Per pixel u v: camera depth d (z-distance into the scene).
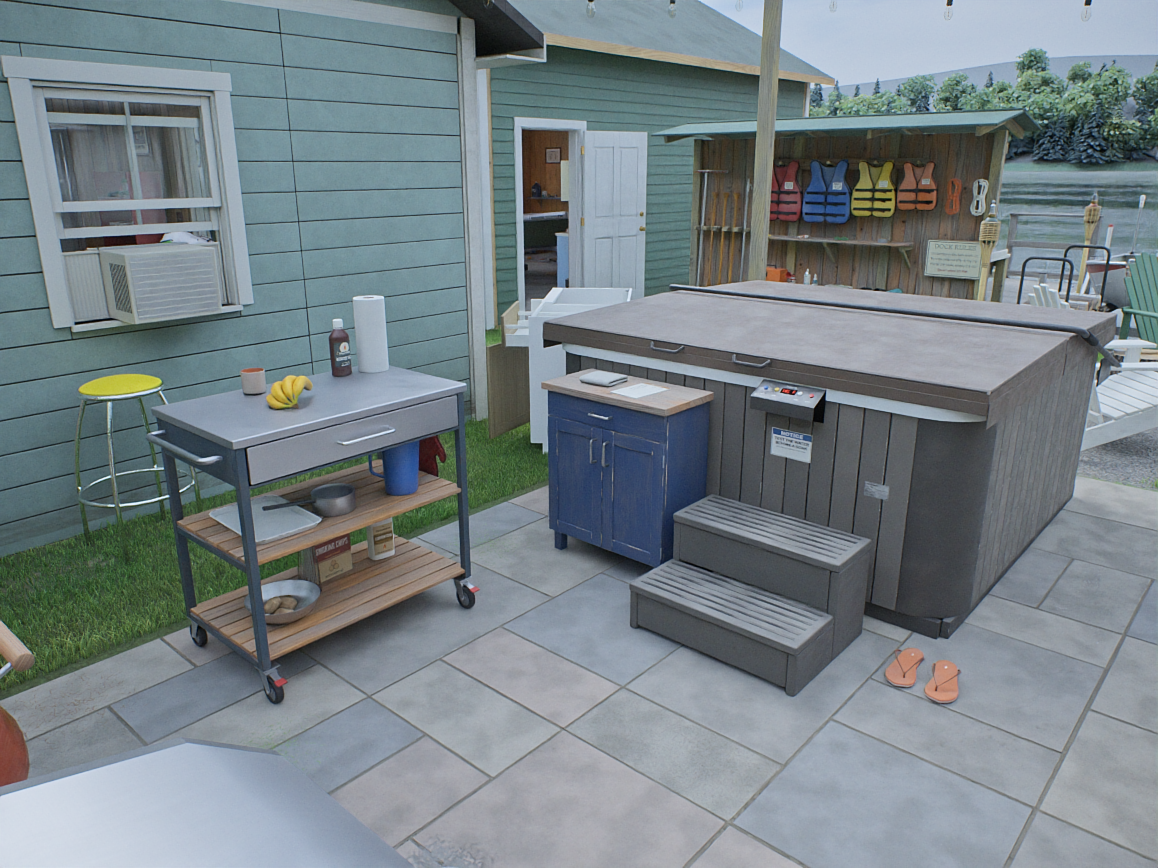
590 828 2.218
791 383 3.214
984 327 3.664
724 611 2.916
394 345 5.146
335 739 2.567
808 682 2.826
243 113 4.188
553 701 2.744
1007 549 3.442
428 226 5.164
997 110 6.836
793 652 2.707
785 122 7.876
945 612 3.101
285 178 4.417
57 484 3.881
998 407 2.839
